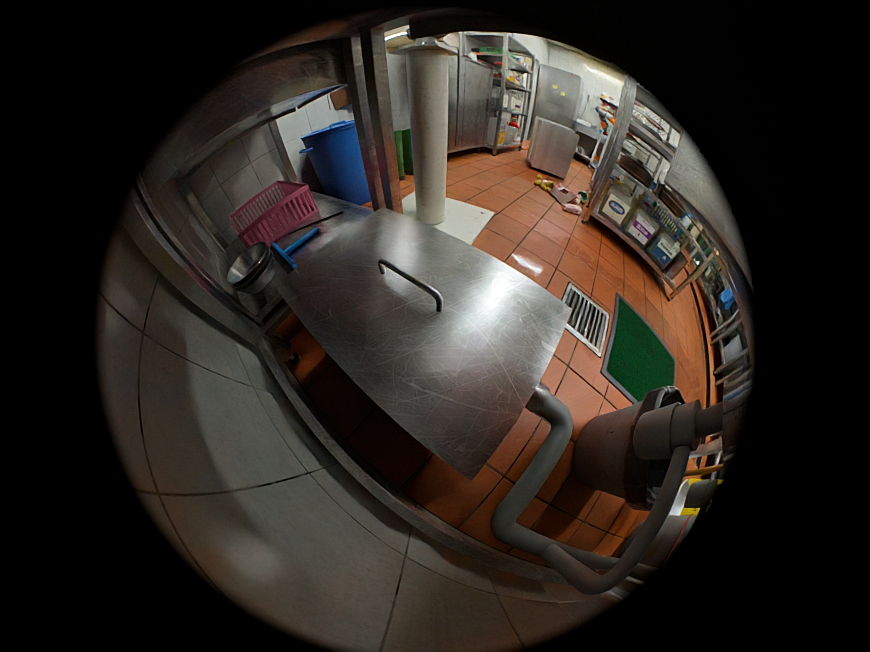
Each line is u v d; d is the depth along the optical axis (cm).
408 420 22.7
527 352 25.8
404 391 24.2
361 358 26.2
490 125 117.9
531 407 26.2
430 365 25.5
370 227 38.5
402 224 38.4
